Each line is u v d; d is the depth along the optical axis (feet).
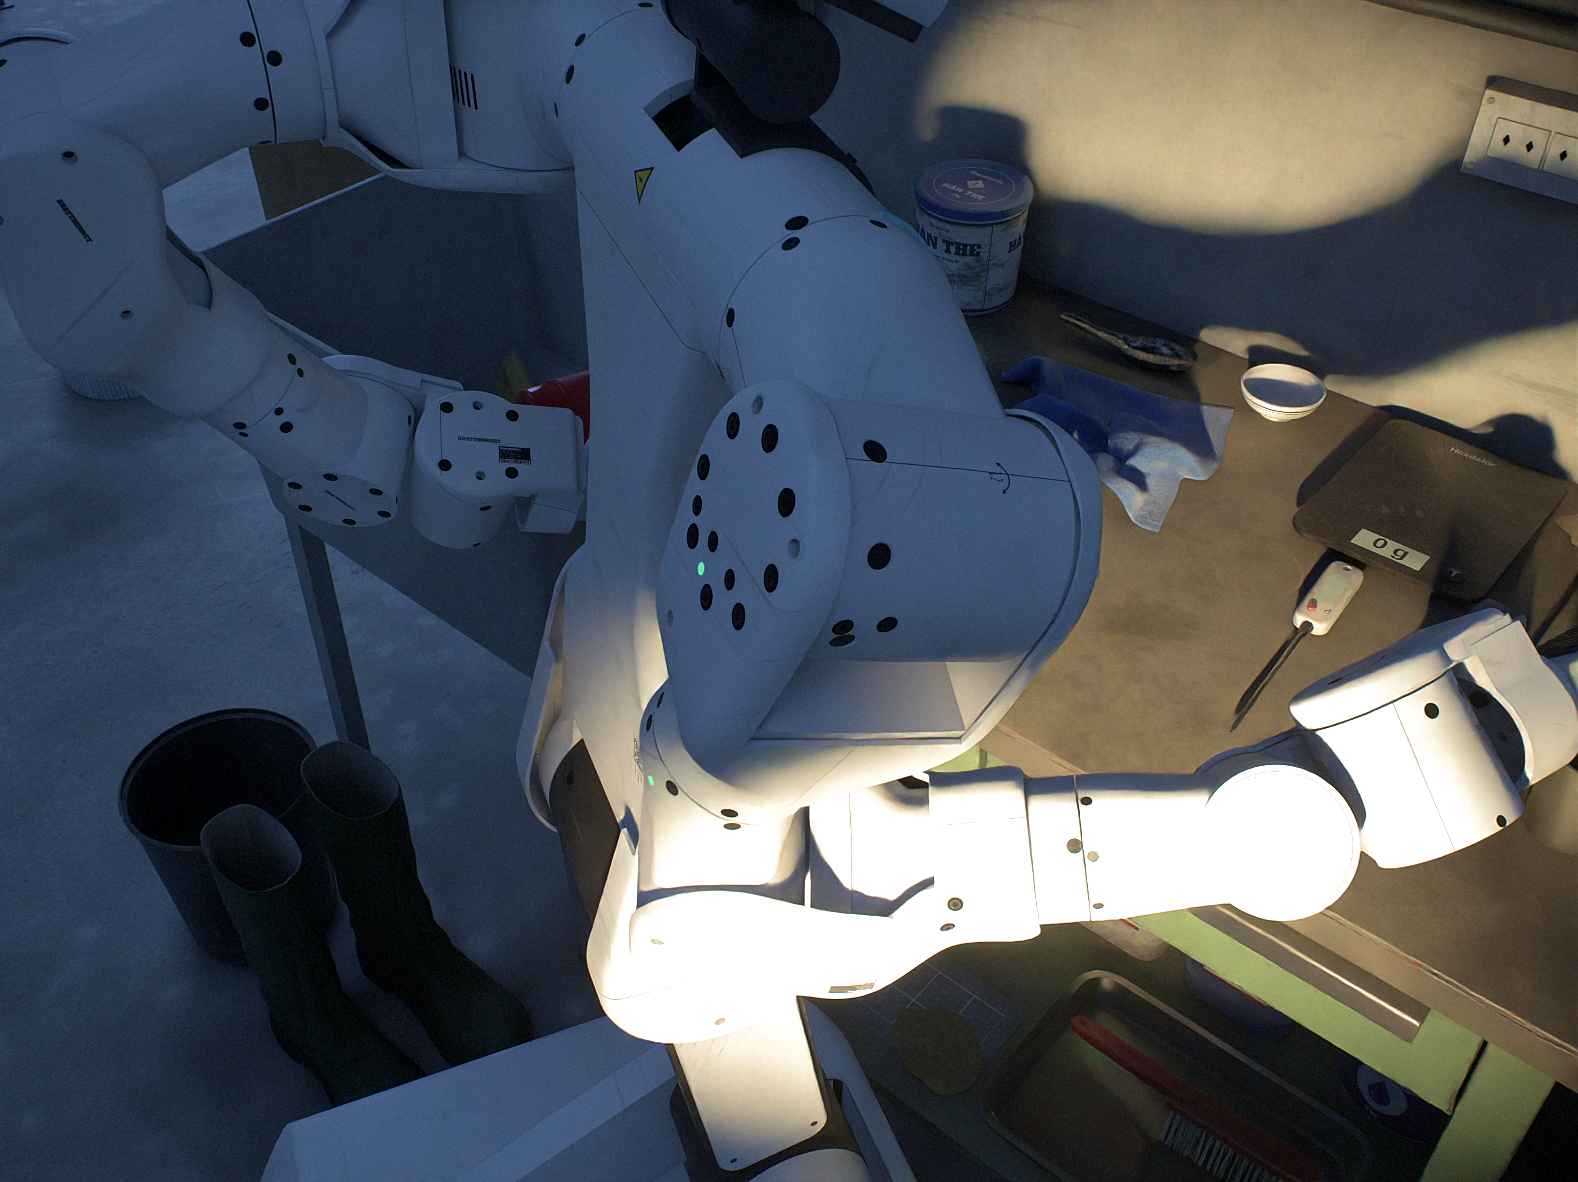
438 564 5.558
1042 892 2.583
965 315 5.439
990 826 2.590
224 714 6.656
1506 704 2.549
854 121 5.852
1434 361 4.794
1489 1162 3.677
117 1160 6.020
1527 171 4.225
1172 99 4.936
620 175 2.426
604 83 2.532
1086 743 3.859
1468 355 4.713
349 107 2.789
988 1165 5.324
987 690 2.102
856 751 2.079
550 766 3.398
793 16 2.121
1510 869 3.559
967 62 5.381
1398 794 2.498
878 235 2.040
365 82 2.767
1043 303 5.502
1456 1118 3.675
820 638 1.859
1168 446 4.620
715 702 1.932
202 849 5.644
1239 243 5.033
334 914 6.902
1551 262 4.416
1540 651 2.795
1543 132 4.147
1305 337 5.045
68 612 8.453
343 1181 4.627
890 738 2.097
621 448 2.634
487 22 2.743
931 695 2.145
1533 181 4.228
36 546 8.888
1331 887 2.496
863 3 2.141
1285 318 5.059
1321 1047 5.675
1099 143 5.192
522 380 6.419
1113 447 4.680
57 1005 6.552
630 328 2.480
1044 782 2.663
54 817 7.340
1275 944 3.609
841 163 2.281
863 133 5.852
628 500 2.643
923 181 5.330
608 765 3.065
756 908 2.462
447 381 3.551
